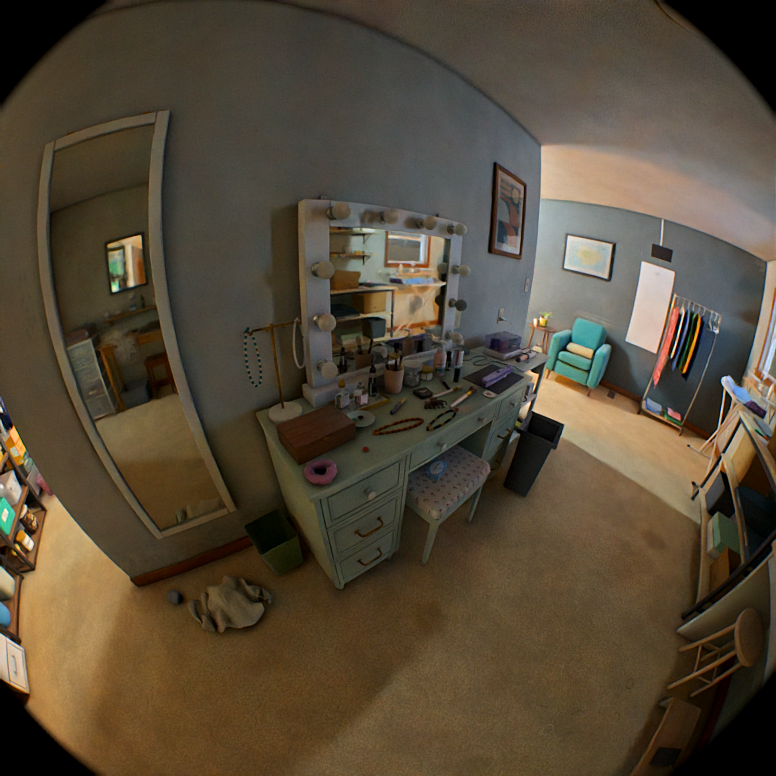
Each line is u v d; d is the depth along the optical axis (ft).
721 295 4.373
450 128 2.993
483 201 4.124
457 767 0.900
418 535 4.301
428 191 3.353
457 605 3.126
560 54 1.159
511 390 3.812
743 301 3.510
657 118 1.302
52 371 1.309
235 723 1.224
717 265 4.123
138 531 2.432
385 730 1.487
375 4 0.891
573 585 3.076
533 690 1.725
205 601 2.654
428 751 1.178
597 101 1.856
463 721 1.529
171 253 1.854
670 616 1.783
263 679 1.935
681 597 1.961
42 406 1.271
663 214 5.047
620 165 3.700
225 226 2.083
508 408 4.158
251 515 3.667
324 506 2.247
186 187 1.639
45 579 1.428
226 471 3.147
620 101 1.513
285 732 1.302
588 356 8.662
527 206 5.078
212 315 2.389
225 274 2.305
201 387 2.585
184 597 2.690
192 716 1.069
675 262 5.722
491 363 4.693
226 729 1.093
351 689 2.006
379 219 2.795
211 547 3.348
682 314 5.463
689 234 4.717
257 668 2.060
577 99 2.080
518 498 4.956
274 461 3.289
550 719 1.231
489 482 5.404
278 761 0.872
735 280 3.588
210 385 2.649
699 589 1.648
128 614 2.003
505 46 1.417
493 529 4.340
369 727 1.522
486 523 4.472
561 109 2.610
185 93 1.024
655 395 7.942
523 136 4.019
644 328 7.740
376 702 1.854
